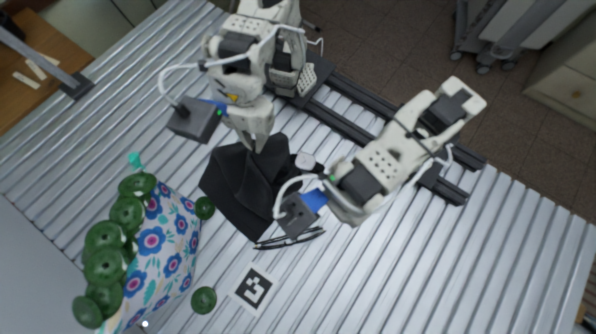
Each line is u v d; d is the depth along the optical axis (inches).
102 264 11.91
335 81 22.83
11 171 21.22
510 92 61.93
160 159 21.48
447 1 71.88
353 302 18.36
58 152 21.62
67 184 20.71
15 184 20.88
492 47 54.51
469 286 18.44
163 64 24.76
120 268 11.95
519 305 18.26
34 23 30.22
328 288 18.32
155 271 14.51
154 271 14.45
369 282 18.47
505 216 20.14
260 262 18.86
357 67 64.02
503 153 56.57
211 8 27.25
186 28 26.28
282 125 22.65
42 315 13.49
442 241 19.47
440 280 18.56
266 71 22.84
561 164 55.82
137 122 22.97
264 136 13.28
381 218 20.47
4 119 25.96
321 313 17.81
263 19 11.16
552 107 60.16
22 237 17.61
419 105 10.75
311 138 22.77
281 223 11.16
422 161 10.01
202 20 26.66
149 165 21.30
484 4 51.54
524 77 63.44
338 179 9.75
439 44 66.70
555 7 43.98
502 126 58.82
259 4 12.90
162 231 15.11
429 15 70.06
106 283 11.68
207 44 10.25
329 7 70.73
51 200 20.30
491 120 59.32
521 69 64.25
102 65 24.84
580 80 51.44
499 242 19.48
